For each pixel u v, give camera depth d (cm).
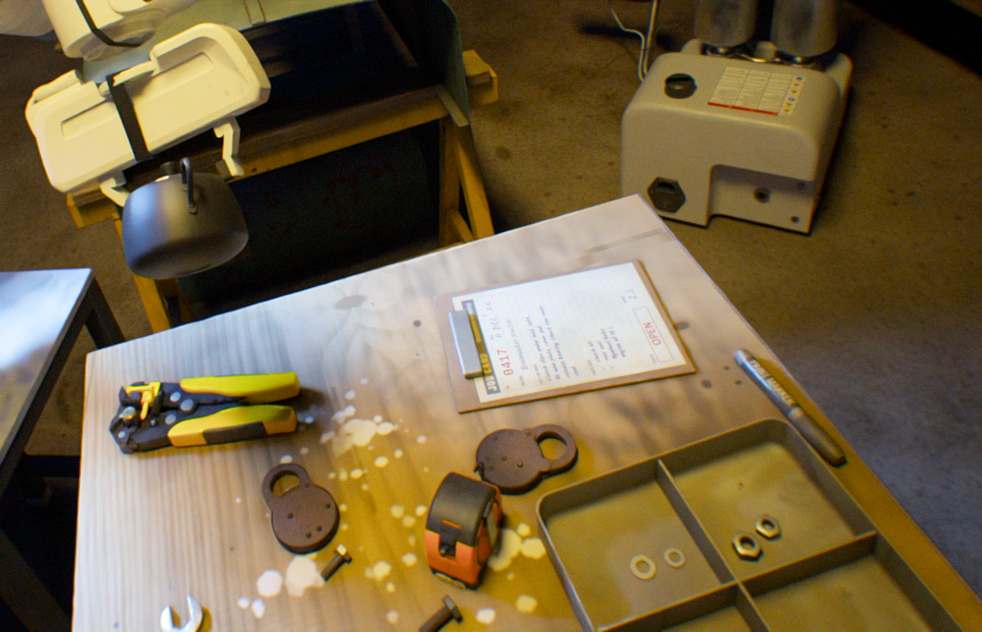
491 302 96.1
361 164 222.2
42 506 179.8
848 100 243.2
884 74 249.3
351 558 76.0
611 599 68.5
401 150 223.3
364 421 87.2
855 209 209.9
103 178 70.1
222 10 138.2
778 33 219.4
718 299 90.7
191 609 74.4
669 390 83.1
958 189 208.4
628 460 78.2
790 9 212.8
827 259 199.2
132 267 64.5
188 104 67.3
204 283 226.5
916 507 151.2
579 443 80.5
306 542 76.7
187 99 67.3
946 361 172.6
